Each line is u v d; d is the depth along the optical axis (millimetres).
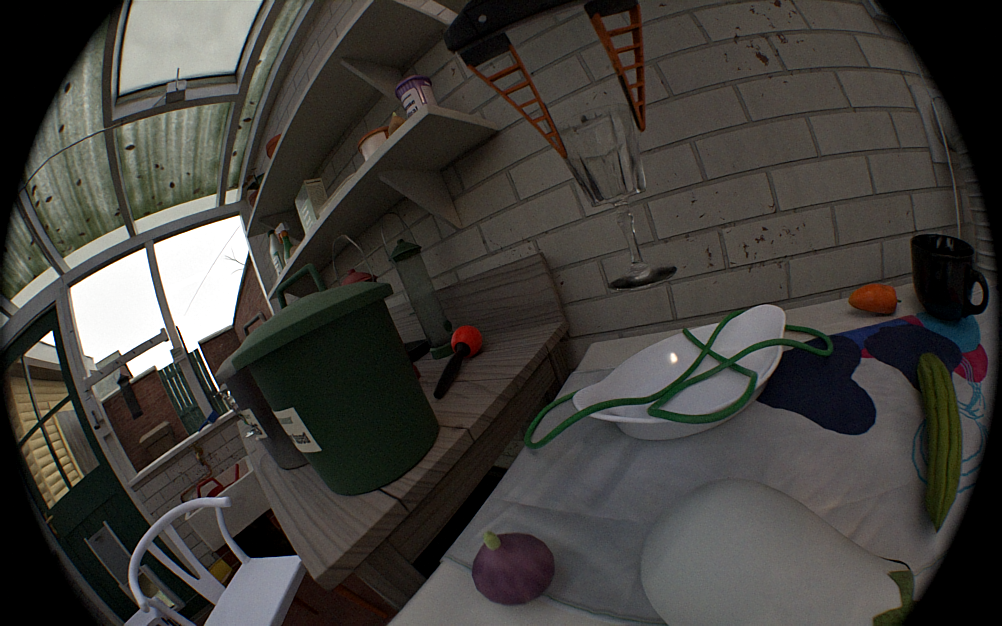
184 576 353
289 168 723
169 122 514
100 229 499
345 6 487
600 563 143
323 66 399
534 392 492
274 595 458
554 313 566
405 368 301
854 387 130
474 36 146
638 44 139
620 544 151
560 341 629
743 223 353
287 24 542
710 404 220
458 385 455
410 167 521
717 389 232
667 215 419
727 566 58
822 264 290
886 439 74
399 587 221
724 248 387
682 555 74
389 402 266
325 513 234
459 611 137
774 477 129
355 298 237
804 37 127
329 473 244
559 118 436
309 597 839
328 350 227
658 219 430
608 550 150
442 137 444
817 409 146
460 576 167
